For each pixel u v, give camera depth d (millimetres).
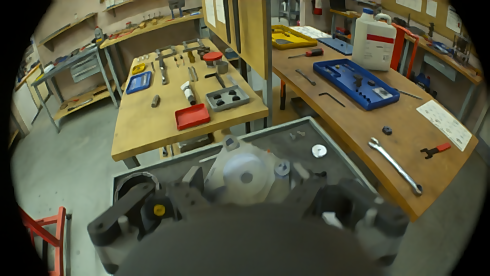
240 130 1982
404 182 428
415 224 1136
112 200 468
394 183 431
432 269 838
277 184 170
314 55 976
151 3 2251
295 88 775
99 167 1716
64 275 883
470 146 476
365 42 772
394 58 1415
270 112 698
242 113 654
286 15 5615
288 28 1303
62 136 2139
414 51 1190
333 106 661
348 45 1087
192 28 2732
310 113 1372
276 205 80
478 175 1269
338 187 118
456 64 1136
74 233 1183
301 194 94
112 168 1705
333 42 1115
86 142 2003
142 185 114
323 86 755
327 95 710
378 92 705
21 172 1644
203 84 807
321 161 553
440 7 1325
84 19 1751
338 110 645
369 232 76
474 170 1329
